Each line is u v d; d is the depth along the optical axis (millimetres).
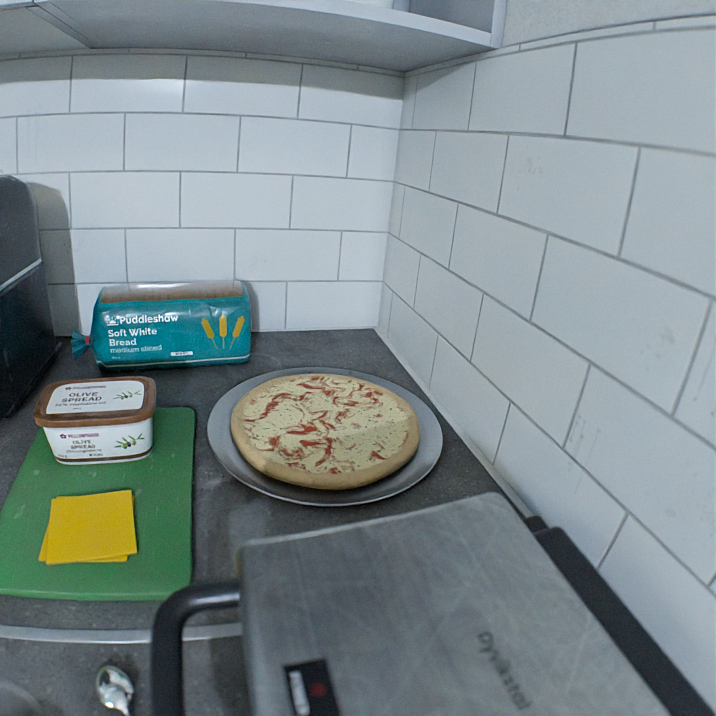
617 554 353
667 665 199
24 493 375
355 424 594
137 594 310
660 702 177
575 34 391
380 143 827
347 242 875
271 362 762
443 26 486
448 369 670
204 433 554
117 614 294
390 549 298
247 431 548
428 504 485
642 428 342
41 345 585
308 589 262
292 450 526
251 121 737
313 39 578
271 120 748
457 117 624
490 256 561
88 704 212
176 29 517
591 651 213
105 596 300
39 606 274
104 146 665
